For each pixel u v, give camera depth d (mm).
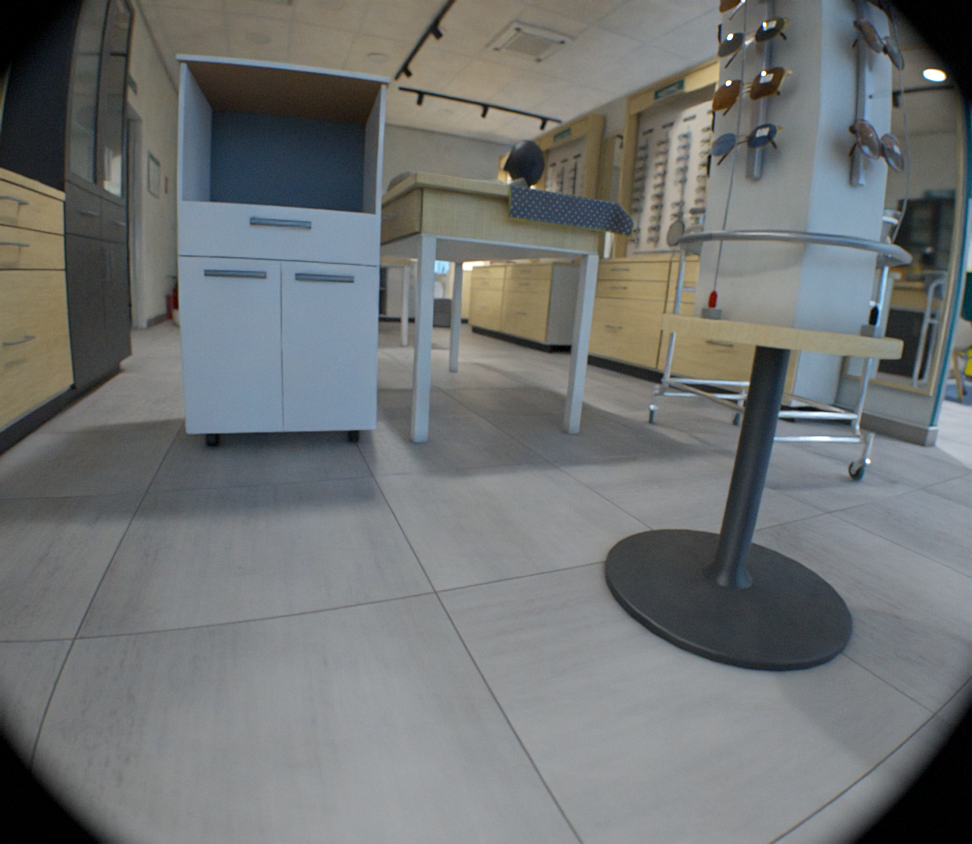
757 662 742
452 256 2576
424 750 585
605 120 4399
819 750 583
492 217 1705
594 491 1452
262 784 514
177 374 2689
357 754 570
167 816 453
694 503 1404
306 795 508
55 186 1679
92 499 1152
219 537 1046
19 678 587
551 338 4712
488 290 5858
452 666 734
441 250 2206
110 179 2142
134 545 976
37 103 1573
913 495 1537
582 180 4723
